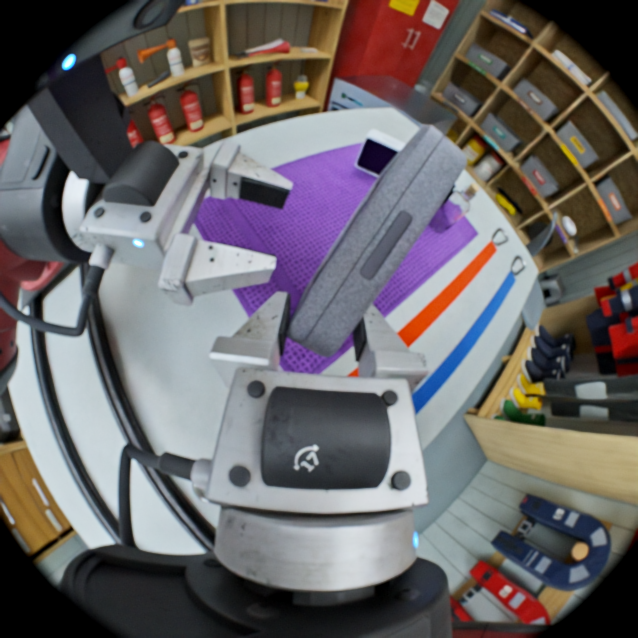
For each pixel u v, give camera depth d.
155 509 0.156
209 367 0.210
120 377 0.184
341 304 0.094
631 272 0.449
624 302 0.447
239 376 0.067
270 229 0.252
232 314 0.226
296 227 0.259
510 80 0.669
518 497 0.721
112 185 0.051
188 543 0.153
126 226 0.063
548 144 0.956
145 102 0.591
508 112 1.052
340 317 0.096
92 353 0.163
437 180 0.071
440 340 0.269
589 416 0.544
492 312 0.298
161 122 0.688
